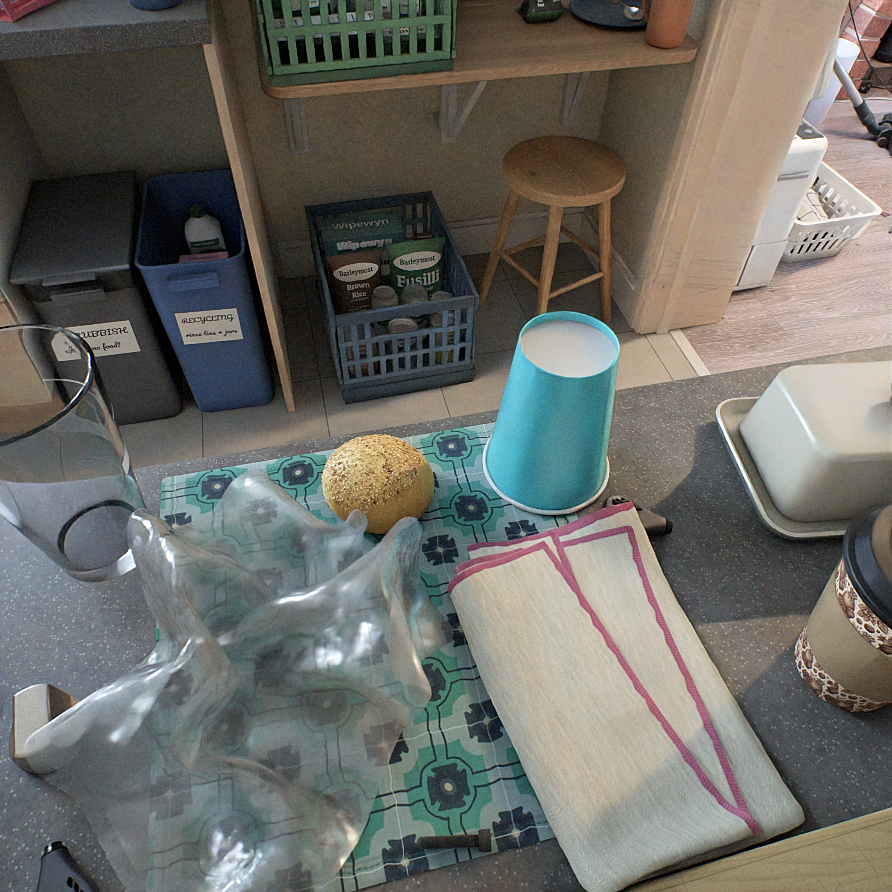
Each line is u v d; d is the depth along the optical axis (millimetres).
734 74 1447
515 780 364
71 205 1529
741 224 1753
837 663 362
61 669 401
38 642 411
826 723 384
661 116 1677
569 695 384
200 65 1652
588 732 371
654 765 362
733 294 2095
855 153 2658
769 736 380
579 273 2157
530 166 1685
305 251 2071
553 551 446
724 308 1979
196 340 1579
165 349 1666
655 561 442
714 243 1780
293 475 492
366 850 342
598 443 441
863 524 336
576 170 1674
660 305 1904
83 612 424
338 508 452
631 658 401
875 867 324
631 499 482
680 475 495
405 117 1854
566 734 369
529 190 1621
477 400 1803
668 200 1685
